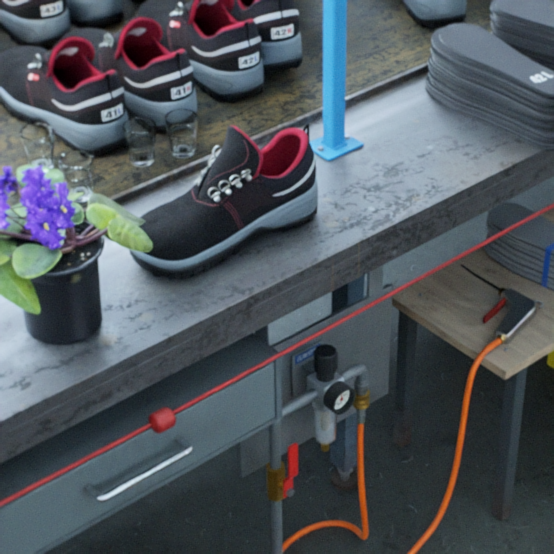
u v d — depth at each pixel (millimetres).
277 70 2307
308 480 2672
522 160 2135
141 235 1756
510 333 2408
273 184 1914
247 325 1881
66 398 1716
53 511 1806
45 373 1729
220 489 2650
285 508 2614
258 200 1913
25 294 1681
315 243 1954
